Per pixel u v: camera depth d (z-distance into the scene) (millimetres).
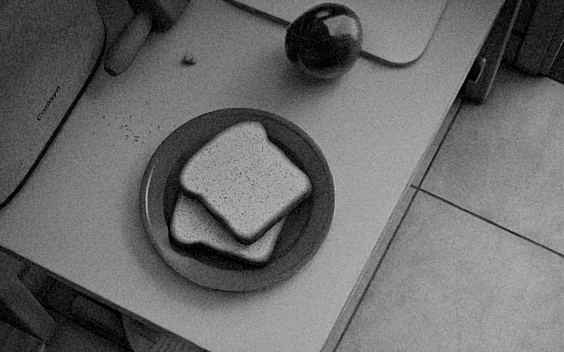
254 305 939
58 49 909
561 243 1769
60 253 955
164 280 947
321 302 940
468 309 1735
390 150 984
